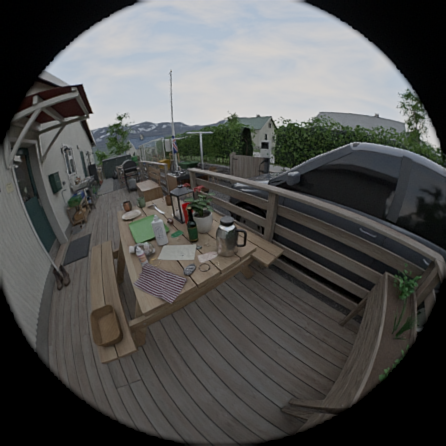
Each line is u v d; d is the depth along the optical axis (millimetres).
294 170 1233
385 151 607
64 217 2150
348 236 828
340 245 1002
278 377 604
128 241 917
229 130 4588
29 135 819
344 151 866
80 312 925
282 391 497
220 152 5140
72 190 2831
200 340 925
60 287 1080
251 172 3879
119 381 487
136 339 766
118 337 505
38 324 466
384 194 665
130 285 1379
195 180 2280
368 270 721
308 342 803
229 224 725
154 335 925
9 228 497
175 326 1025
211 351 842
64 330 669
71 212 2620
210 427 290
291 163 3169
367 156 732
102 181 7183
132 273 667
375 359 201
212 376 658
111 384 438
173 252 827
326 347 714
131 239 939
